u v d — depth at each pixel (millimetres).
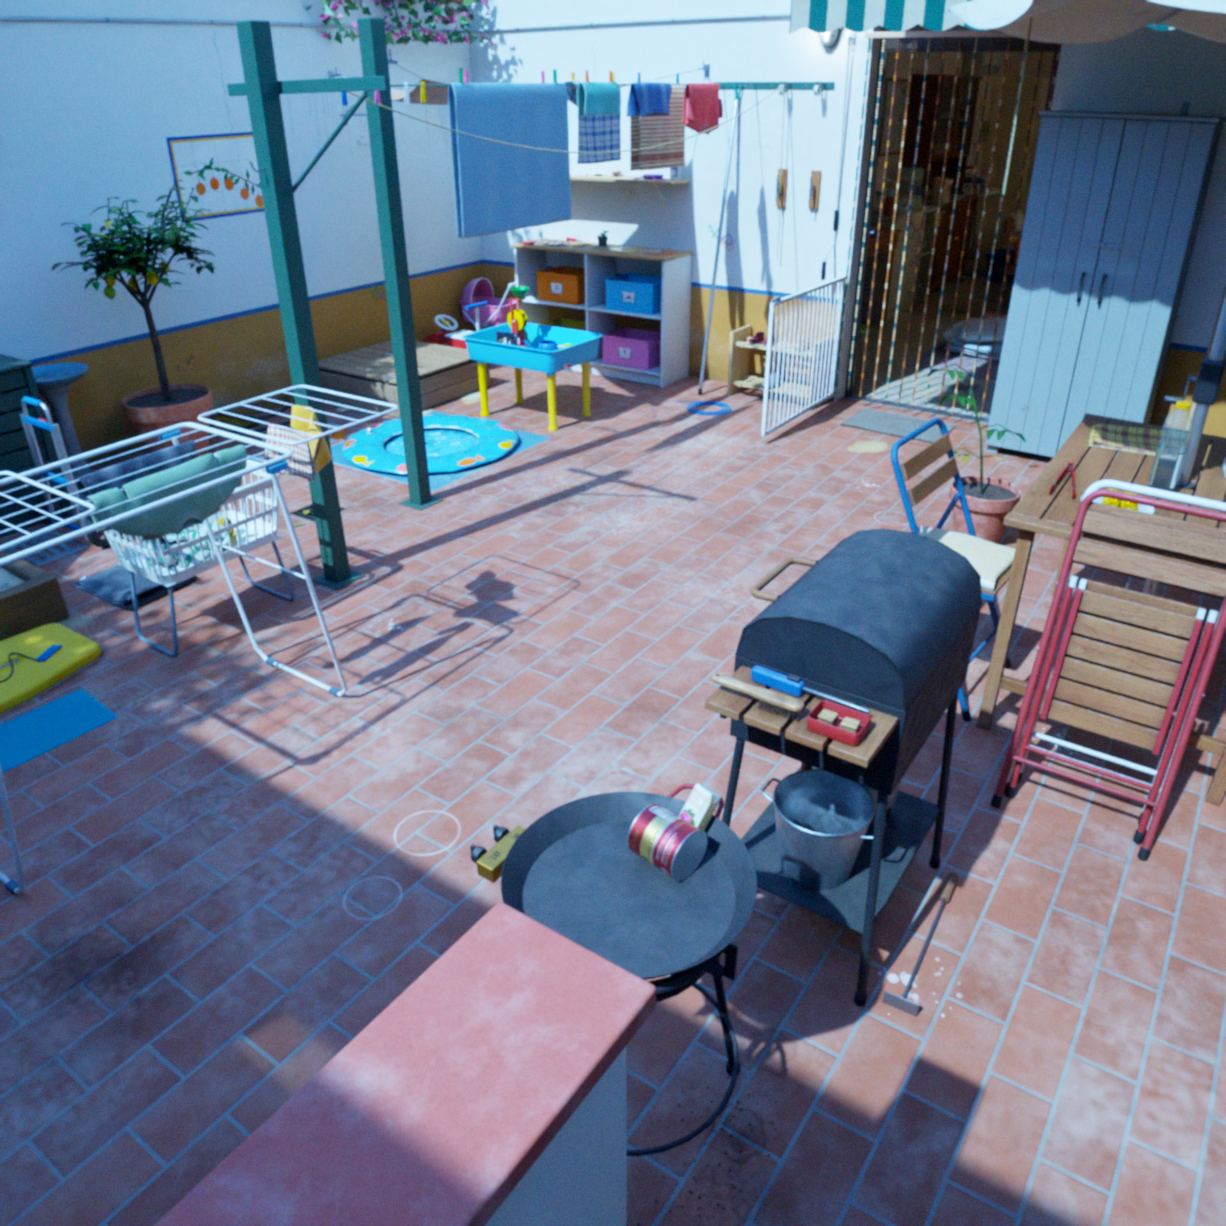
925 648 1813
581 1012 658
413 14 5927
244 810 2707
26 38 4322
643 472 5042
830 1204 1723
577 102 4363
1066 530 2581
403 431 4511
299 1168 559
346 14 5472
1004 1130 1842
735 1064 1741
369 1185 550
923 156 8520
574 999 668
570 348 5470
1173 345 4905
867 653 1747
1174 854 2510
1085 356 4776
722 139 5848
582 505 4654
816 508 4602
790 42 5373
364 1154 567
